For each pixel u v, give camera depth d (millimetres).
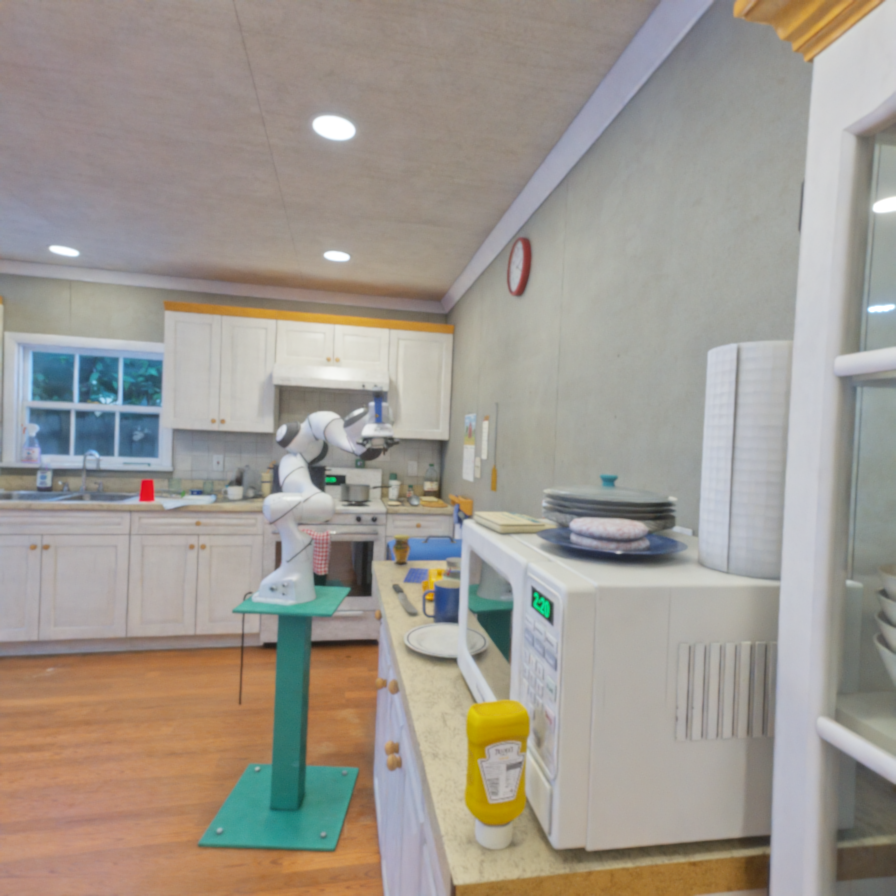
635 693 618
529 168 2172
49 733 2538
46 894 1687
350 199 2518
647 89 1524
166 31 1532
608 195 1720
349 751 2457
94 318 3878
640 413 1486
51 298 3826
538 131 1918
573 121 1844
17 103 1916
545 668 644
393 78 1673
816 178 549
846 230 520
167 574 3447
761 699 646
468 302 3601
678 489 1310
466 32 1478
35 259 3684
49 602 3330
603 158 1765
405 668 1101
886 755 468
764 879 646
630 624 615
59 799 2100
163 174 2368
